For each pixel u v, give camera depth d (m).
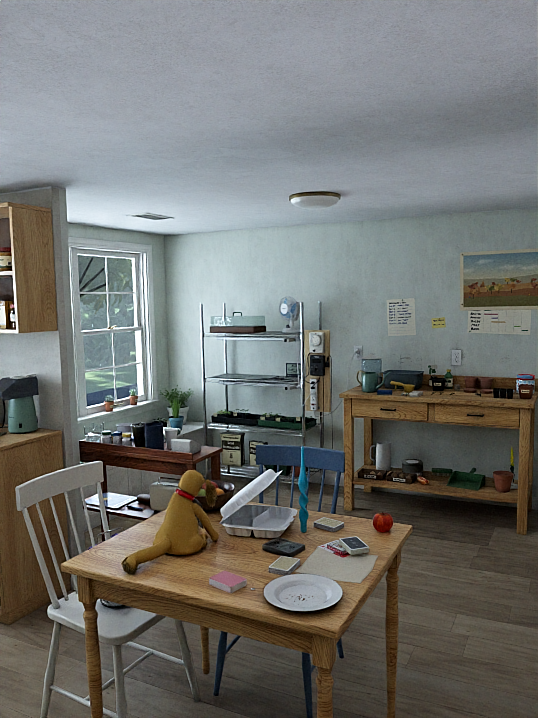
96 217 4.256
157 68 1.538
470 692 2.352
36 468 3.042
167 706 2.310
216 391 5.475
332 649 1.523
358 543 1.895
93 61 1.480
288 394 5.157
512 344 4.325
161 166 2.681
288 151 2.455
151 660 2.615
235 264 5.256
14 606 2.936
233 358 5.361
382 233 4.659
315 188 3.307
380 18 1.280
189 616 1.709
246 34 1.349
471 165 2.774
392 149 2.450
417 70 1.585
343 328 4.879
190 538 1.900
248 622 1.622
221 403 5.464
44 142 2.223
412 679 2.446
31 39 1.342
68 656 2.650
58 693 2.394
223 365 5.414
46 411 3.242
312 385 4.561
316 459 2.625
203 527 1.982
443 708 2.264
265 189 3.308
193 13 1.242
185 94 1.741
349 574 1.748
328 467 2.596
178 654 2.658
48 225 3.064
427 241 4.515
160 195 3.425
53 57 1.447
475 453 4.518
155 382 5.488
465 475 4.344
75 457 3.275
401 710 2.260
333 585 1.649
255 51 1.445
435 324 4.551
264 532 2.015
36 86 1.640
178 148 2.367
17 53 1.416
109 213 4.078
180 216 4.309
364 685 2.416
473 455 4.526
